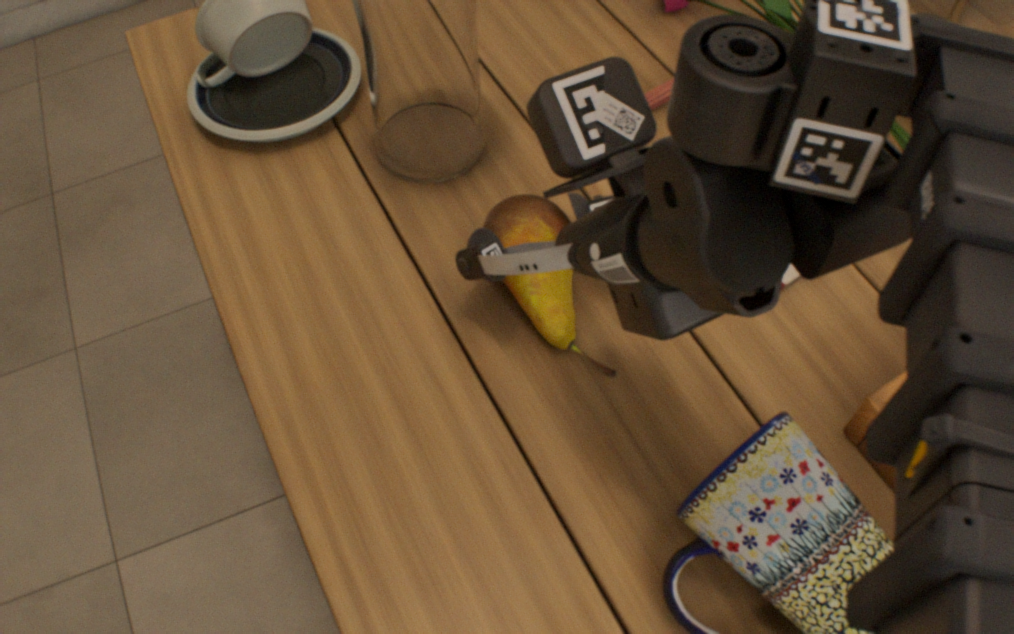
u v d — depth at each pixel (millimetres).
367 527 516
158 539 1282
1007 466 170
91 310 1551
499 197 676
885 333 590
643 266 378
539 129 402
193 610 1215
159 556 1265
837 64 241
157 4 2148
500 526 514
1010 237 204
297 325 607
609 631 474
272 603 1221
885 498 515
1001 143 235
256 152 715
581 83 392
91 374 1466
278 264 641
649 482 529
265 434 556
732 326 597
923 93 276
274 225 665
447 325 606
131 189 1738
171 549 1272
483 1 838
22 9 2015
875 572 185
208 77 757
